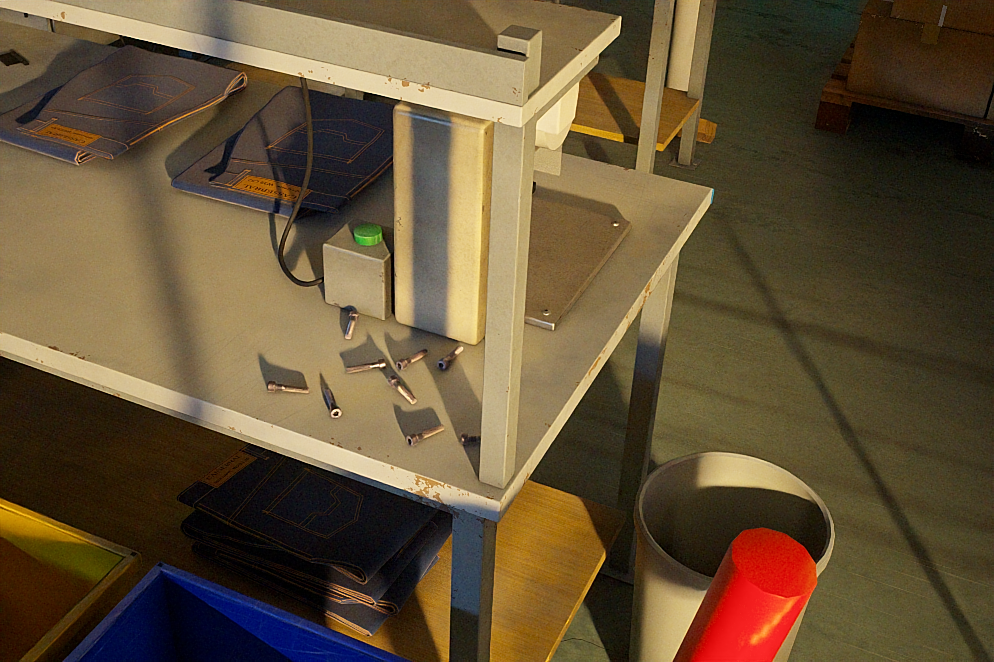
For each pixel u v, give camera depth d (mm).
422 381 1449
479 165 1366
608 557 2331
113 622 1385
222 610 1434
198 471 2162
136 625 1425
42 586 1574
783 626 318
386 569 1865
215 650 1478
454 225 1423
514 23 1182
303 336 1515
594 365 1495
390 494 1956
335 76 1088
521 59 1004
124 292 1580
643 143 3228
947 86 3762
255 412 1388
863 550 2379
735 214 3477
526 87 1020
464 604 1438
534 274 1634
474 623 1449
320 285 1613
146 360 1461
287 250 1682
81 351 1471
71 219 1729
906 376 2861
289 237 1711
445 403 1416
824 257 3298
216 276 1621
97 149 1845
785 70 4372
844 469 2577
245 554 1896
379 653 1361
